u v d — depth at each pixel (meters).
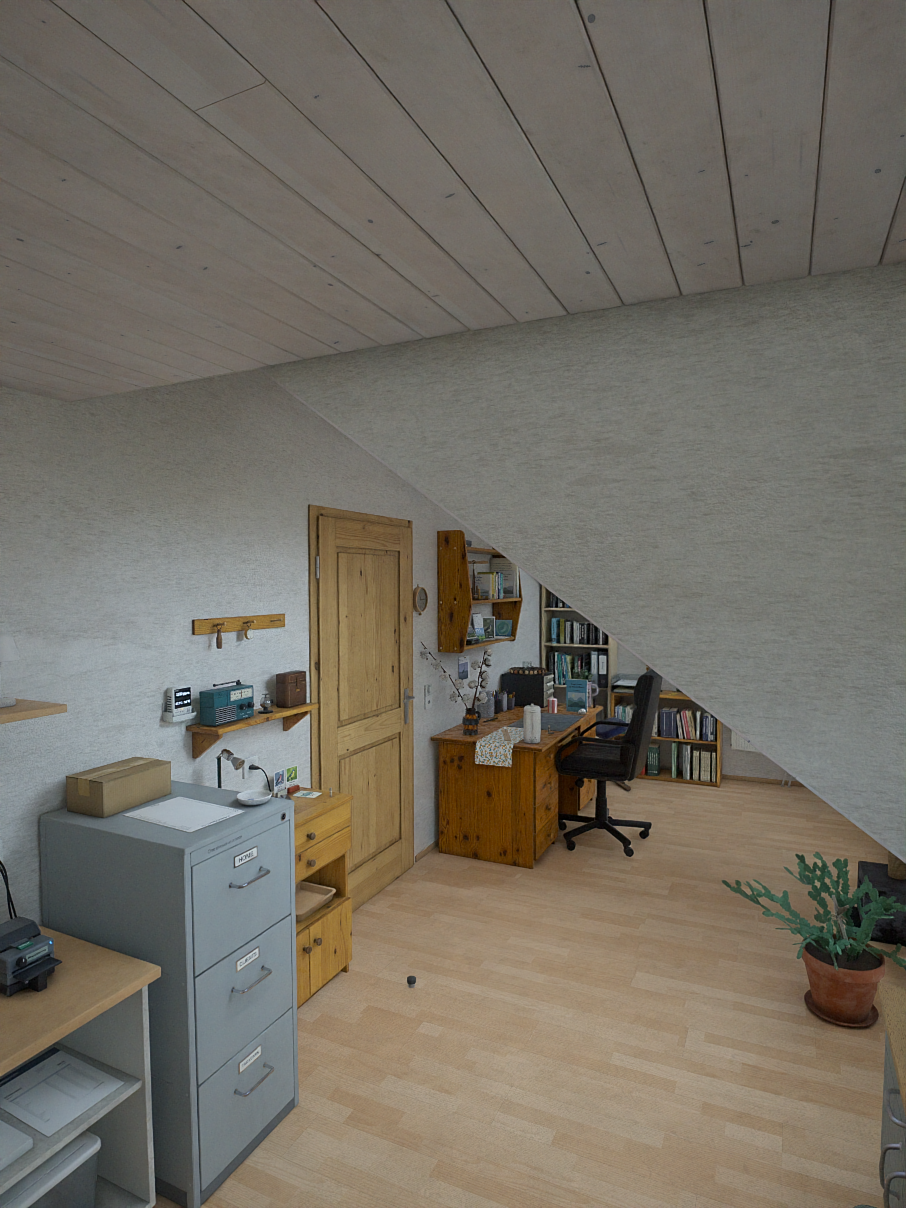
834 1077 2.377
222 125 0.856
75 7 0.668
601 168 0.953
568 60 0.749
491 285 1.339
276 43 0.722
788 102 0.813
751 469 1.344
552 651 6.695
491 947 3.288
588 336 1.473
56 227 1.099
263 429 3.019
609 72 0.767
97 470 2.281
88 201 1.024
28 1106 1.687
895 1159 1.732
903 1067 1.620
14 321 1.496
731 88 0.791
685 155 0.921
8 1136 1.565
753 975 3.024
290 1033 2.224
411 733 4.189
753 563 1.346
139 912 1.907
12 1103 1.695
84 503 2.239
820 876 2.821
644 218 1.087
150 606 2.482
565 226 1.113
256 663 2.990
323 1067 2.459
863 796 1.274
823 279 1.282
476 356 1.583
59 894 2.052
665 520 1.415
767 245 1.172
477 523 1.591
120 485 2.363
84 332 1.571
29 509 2.072
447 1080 2.394
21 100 0.800
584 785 5.196
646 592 1.434
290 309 1.453
